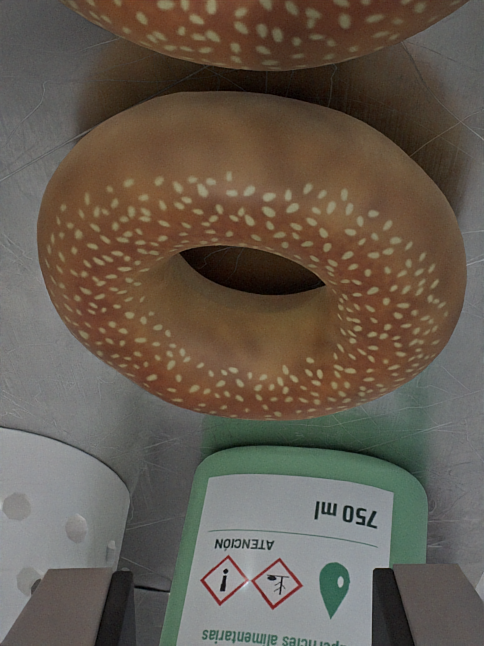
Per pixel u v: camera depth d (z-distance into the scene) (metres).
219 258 0.259
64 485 0.360
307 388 0.243
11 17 0.203
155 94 0.214
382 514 0.322
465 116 0.206
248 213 0.192
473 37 0.189
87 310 0.227
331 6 0.148
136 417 0.342
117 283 0.219
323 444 0.337
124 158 0.196
